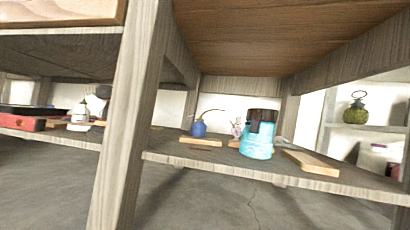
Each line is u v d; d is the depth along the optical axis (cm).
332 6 30.5
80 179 60.3
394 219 41.9
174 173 76.0
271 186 72.4
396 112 74.3
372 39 35.3
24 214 39.3
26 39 36.8
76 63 60.4
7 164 66.9
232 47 52.4
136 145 28.9
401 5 28.6
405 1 27.8
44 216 39.3
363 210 58.9
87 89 113.1
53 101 119.2
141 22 27.8
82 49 44.1
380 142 75.0
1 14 32.5
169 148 36.8
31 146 95.3
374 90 76.6
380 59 32.6
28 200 44.8
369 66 34.8
